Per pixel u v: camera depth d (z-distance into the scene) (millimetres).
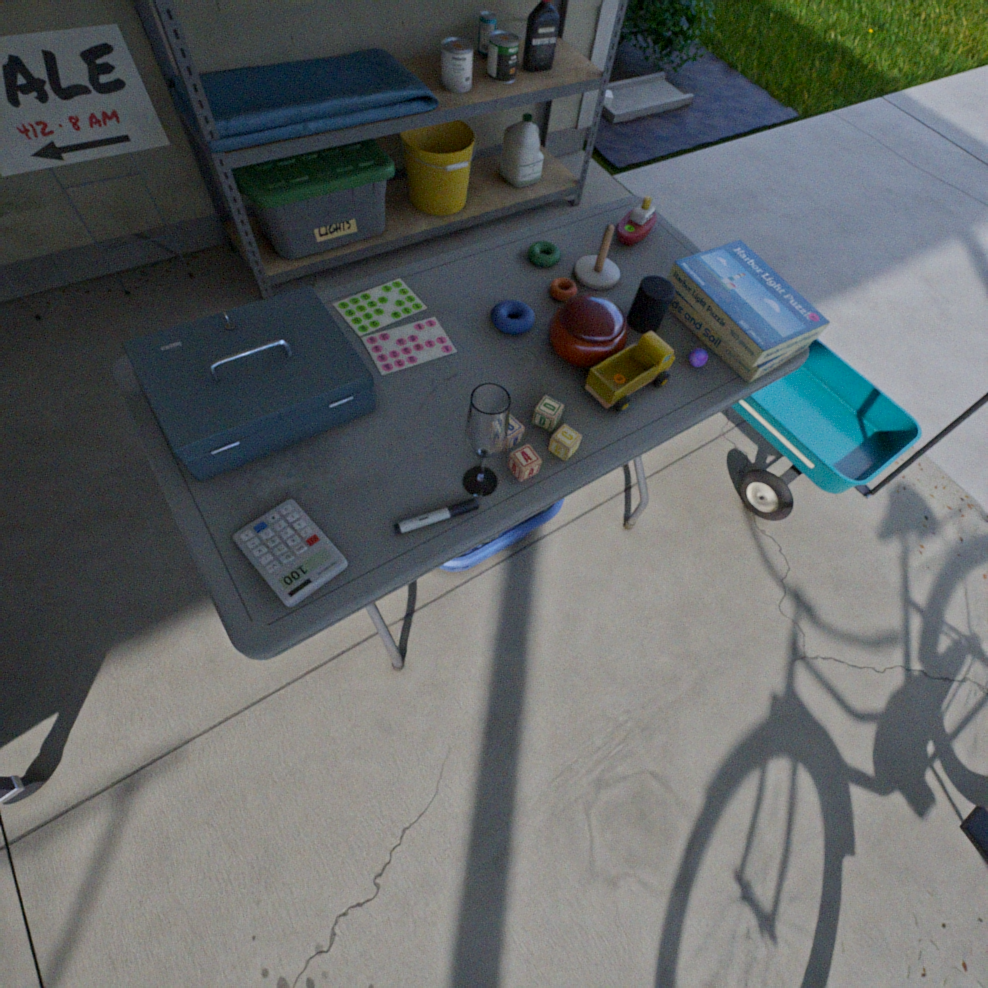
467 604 1543
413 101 1748
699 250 1258
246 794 1261
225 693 1357
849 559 1773
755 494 1761
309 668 1409
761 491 1724
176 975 1099
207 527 792
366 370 851
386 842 1249
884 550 1807
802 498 1869
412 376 974
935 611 1719
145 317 1898
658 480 1831
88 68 1511
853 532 1826
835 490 1556
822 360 1761
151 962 1104
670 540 1725
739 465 1904
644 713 1458
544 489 893
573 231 1234
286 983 1113
